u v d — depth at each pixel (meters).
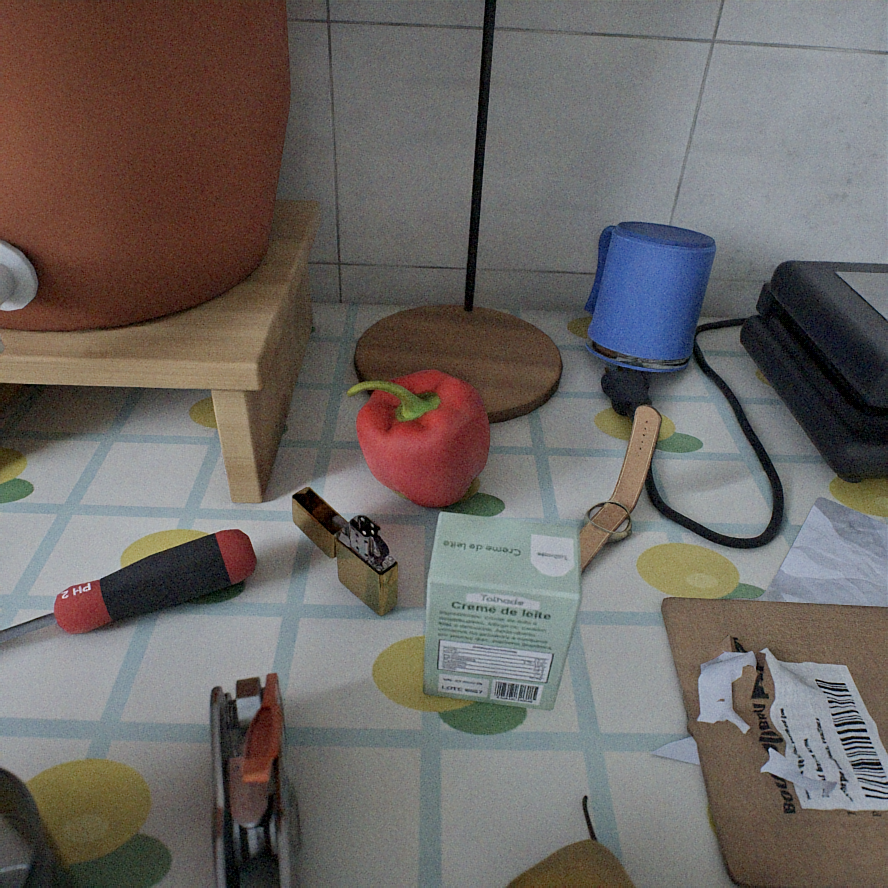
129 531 0.426
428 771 0.318
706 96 0.575
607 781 0.317
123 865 0.281
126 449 0.486
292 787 0.278
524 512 0.454
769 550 0.436
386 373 0.553
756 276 0.673
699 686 0.349
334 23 0.543
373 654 0.365
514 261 0.663
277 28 0.376
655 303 0.541
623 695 0.352
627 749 0.330
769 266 0.666
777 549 0.437
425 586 0.402
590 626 0.385
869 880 0.283
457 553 0.307
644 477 0.438
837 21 0.541
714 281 0.676
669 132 0.593
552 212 0.635
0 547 0.411
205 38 0.326
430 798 0.308
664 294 0.537
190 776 0.311
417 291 0.682
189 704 0.338
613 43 0.552
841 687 0.355
